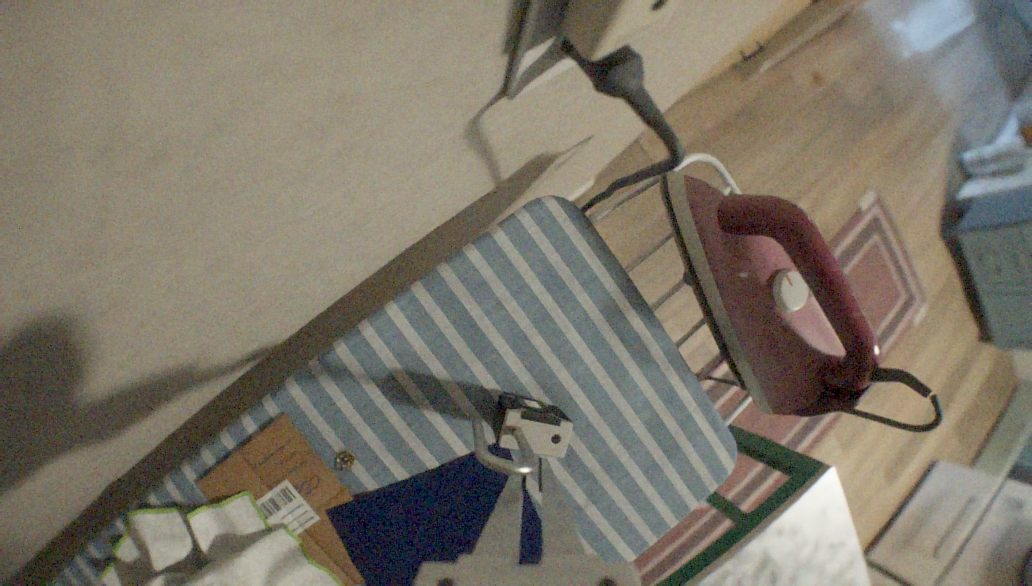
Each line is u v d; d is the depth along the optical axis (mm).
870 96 1511
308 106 109
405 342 355
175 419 316
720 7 275
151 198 91
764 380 371
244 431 332
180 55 64
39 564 384
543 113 273
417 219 317
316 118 117
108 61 53
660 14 133
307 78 97
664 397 389
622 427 383
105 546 304
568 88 254
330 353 346
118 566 301
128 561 295
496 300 367
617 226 1304
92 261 91
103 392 161
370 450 349
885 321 1481
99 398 162
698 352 1340
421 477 354
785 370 347
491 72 167
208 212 117
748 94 1397
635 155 1319
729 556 475
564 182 780
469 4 112
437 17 109
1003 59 1776
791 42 1121
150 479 498
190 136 84
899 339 1496
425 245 438
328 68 100
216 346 237
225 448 329
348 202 195
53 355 107
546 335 373
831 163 1454
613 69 156
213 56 70
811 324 343
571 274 378
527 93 218
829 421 1424
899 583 1262
